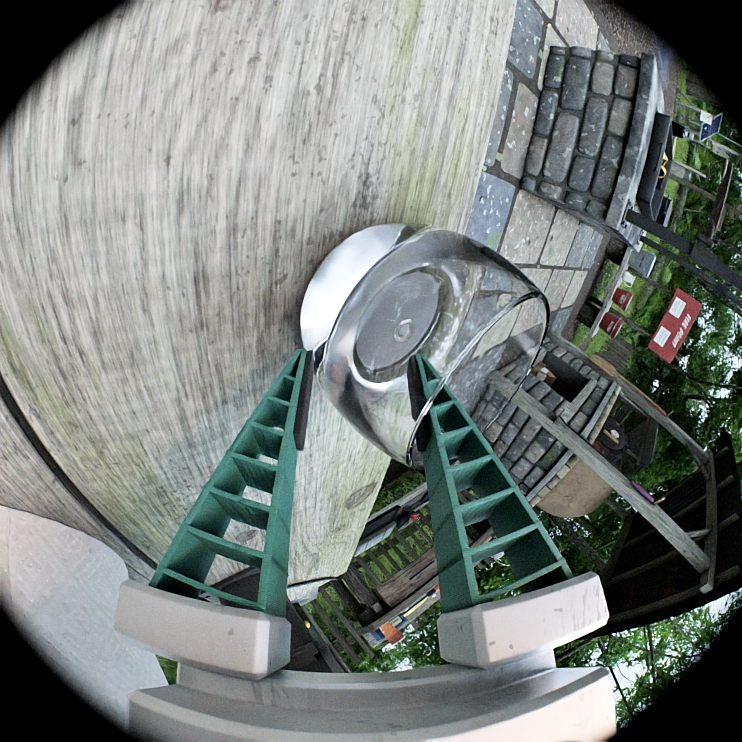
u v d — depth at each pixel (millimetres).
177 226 68
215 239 78
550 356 2355
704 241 585
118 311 69
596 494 1672
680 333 2299
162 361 87
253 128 63
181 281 78
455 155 108
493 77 89
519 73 720
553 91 786
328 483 208
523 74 732
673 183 5209
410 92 79
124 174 50
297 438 72
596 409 1730
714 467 1331
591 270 2610
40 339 54
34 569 51
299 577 327
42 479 69
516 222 1272
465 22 64
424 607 1504
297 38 50
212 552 55
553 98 798
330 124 75
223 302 91
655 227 734
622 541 1900
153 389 90
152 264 69
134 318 74
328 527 265
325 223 97
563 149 882
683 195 5559
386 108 80
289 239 93
